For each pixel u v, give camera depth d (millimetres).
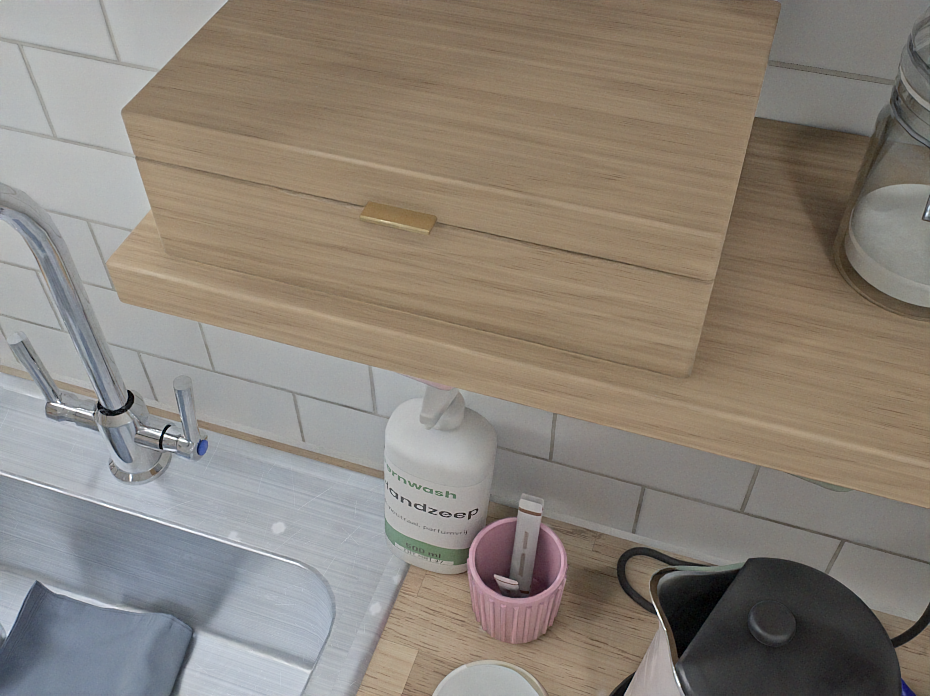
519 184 352
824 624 529
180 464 872
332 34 420
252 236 410
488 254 373
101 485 858
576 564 805
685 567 565
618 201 345
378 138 370
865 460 368
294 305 417
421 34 420
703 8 432
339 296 420
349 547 814
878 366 392
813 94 489
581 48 411
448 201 360
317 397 826
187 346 834
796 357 395
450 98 388
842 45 467
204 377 861
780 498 722
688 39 415
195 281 427
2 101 688
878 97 480
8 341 789
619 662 749
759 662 515
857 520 712
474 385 413
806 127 499
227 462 873
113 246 767
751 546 777
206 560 854
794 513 730
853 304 415
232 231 412
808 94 490
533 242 361
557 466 785
